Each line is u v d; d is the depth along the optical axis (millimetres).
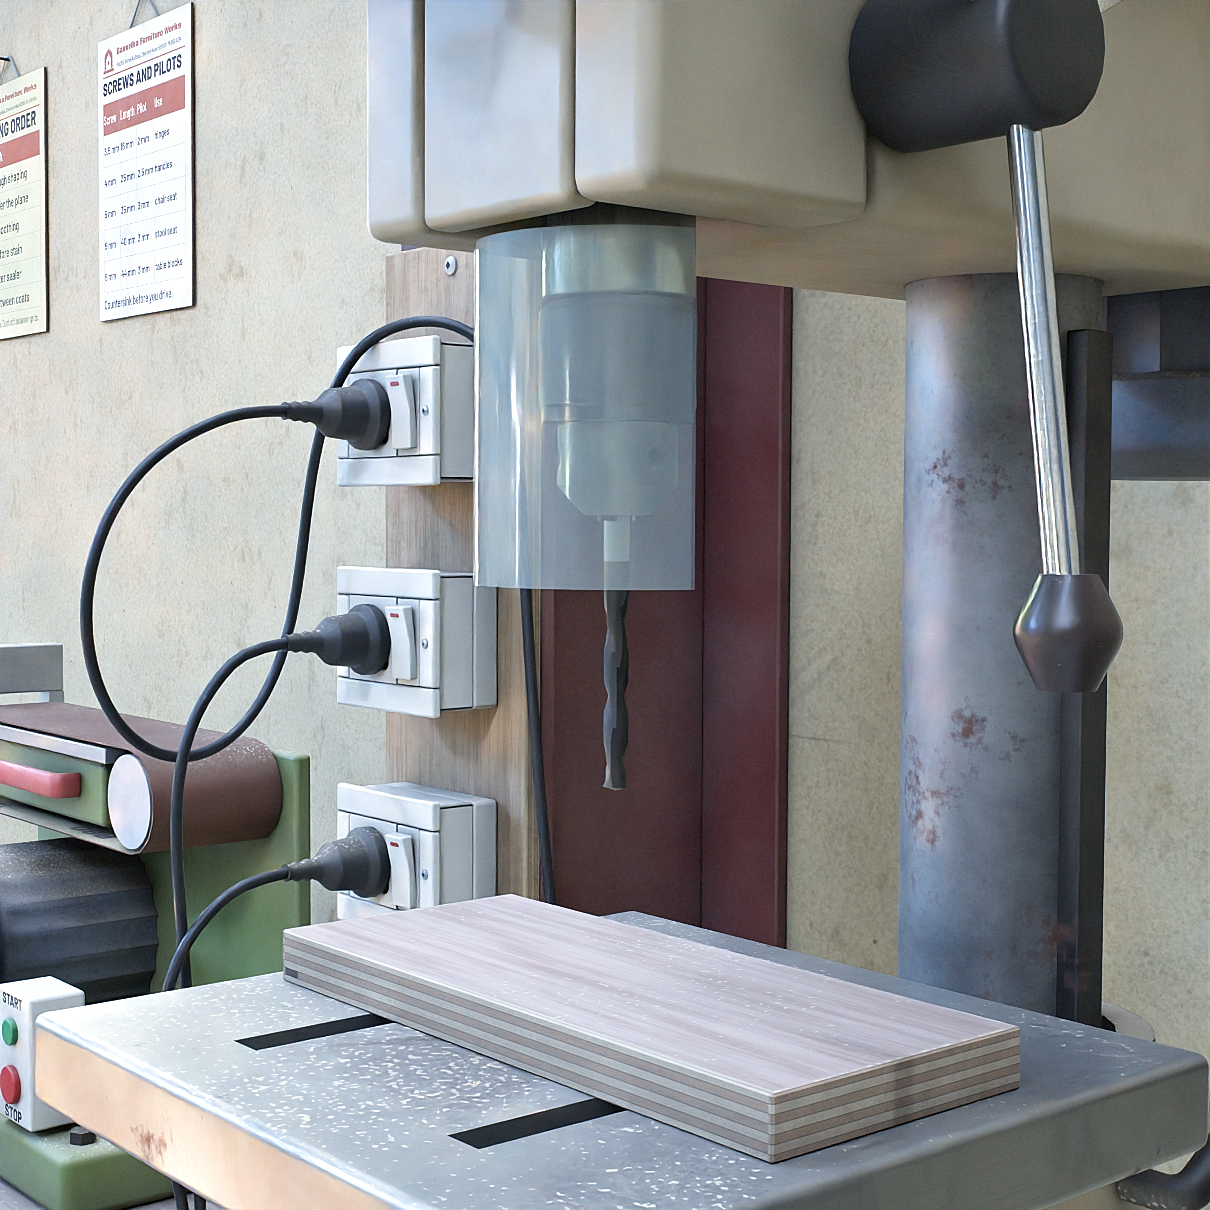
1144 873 1033
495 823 1118
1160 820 1025
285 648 1089
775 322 1225
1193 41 655
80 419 2068
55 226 2106
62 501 2110
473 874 1109
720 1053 503
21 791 1471
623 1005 552
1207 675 1000
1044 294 516
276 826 1349
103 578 2033
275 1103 516
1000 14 500
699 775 1286
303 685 1717
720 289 1264
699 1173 462
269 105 1738
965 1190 494
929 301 685
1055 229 611
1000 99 511
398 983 596
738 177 517
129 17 1953
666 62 498
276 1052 565
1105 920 1054
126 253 1962
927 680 690
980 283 670
